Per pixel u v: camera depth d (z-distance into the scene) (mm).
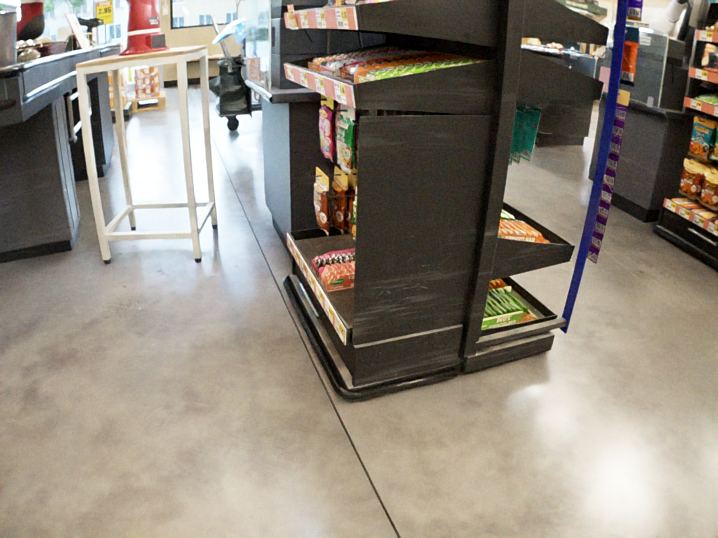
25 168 1795
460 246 1198
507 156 1093
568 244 1378
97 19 2552
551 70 1058
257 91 1754
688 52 2349
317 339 1489
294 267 1794
